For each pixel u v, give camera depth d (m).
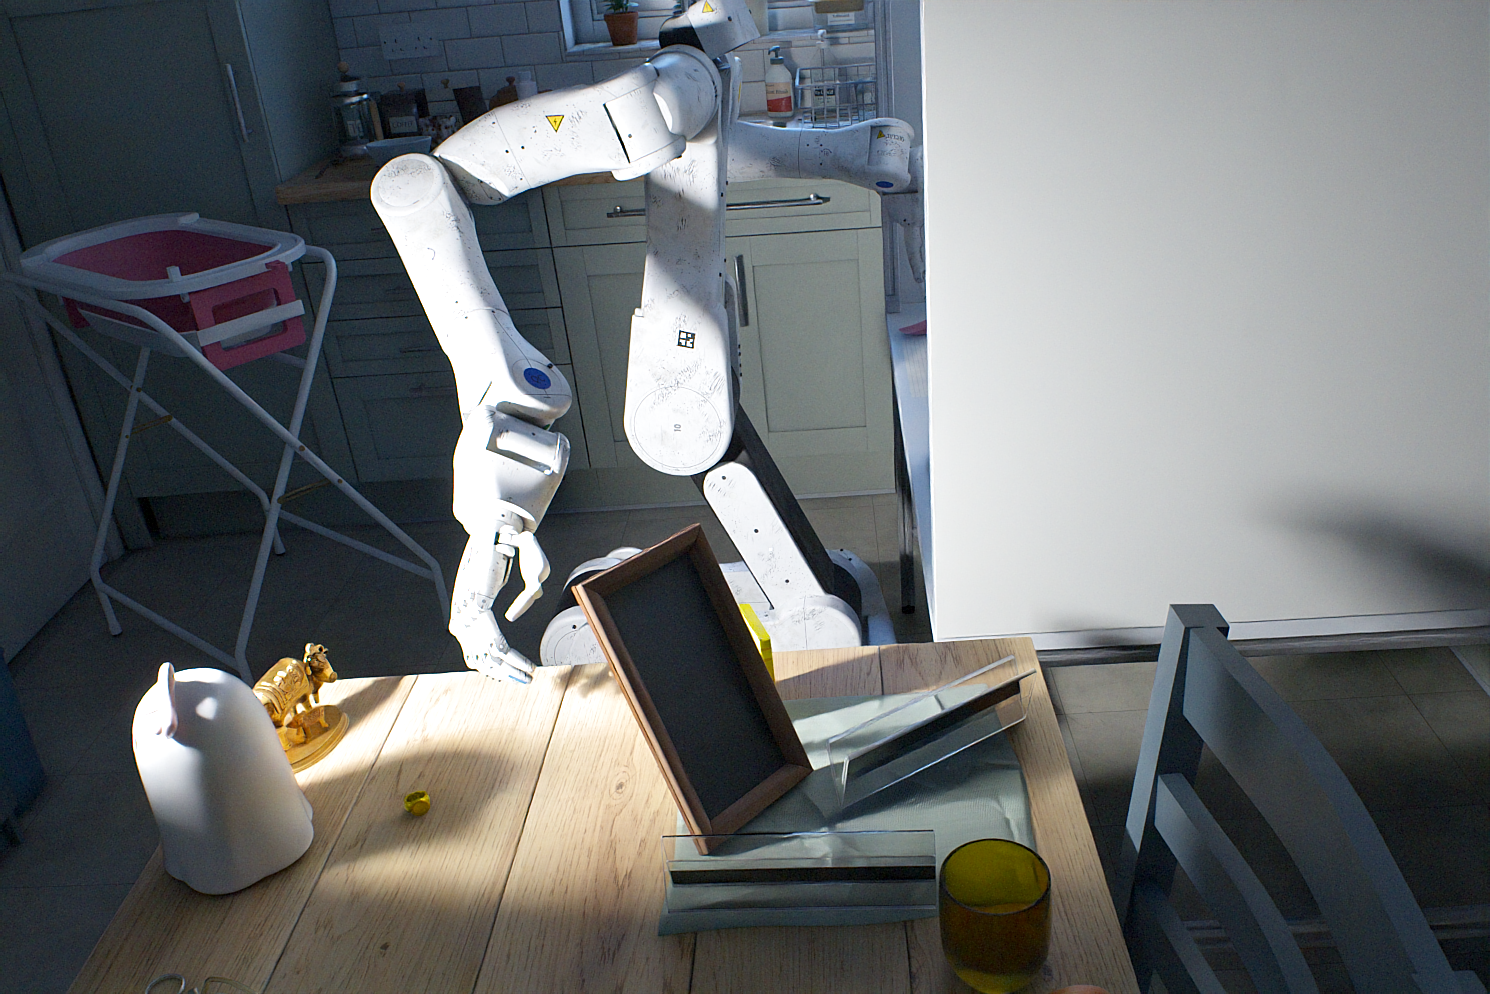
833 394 3.168
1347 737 2.323
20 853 2.248
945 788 1.081
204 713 0.970
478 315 1.321
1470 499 1.309
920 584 2.917
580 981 0.916
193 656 2.828
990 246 1.174
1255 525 1.321
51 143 2.824
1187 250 1.179
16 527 2.904
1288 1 1.075
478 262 1.369
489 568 1.167
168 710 0.948
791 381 3.149
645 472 3.324
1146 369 1.235
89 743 2.547
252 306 2.407
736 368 1.903
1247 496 1.304
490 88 3.330
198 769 0.970
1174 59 1.098
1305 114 1.121
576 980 0.917
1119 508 1.309
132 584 3.157
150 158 2.850
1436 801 2.153
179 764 0.965
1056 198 1.154
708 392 1.760
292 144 2.962
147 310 2.305
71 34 2.712
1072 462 1.283
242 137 2.787
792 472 3.333
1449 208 1.162
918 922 0.946
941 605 1.364
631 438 1.796
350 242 2.960
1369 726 2.348
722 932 0.949
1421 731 2.326
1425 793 2.173
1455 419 1.265
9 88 2.754
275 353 2.509
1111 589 1.357
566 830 1.064
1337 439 1.275
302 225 2.931
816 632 1.951
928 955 0.917
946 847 1.015
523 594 1.155
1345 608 1.372
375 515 2.615
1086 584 1.353
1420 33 1.087
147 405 2.878
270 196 2.893
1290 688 2.469
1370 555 1.340
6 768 2.298
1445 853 2.041
